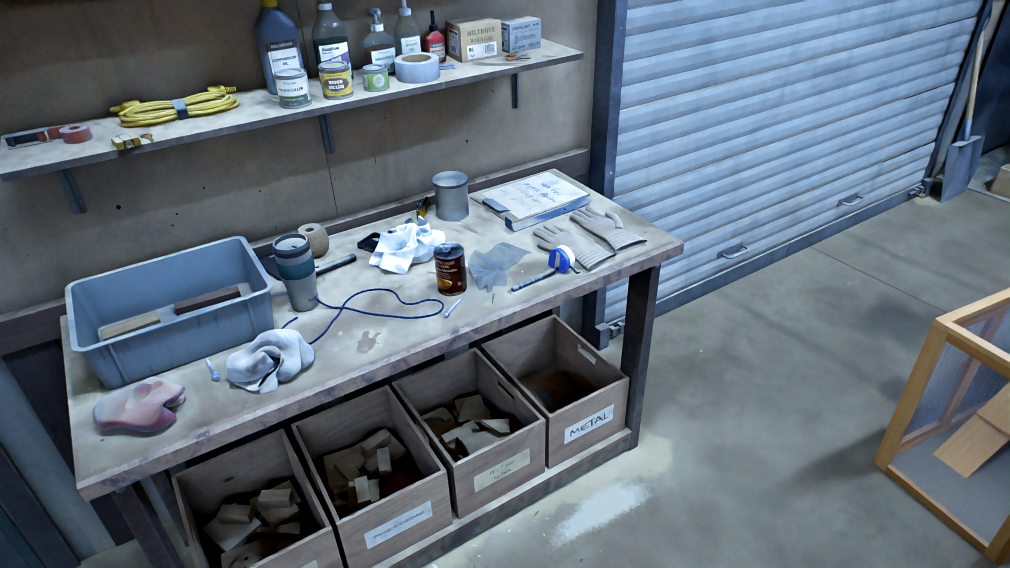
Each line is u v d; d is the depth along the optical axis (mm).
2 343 1538
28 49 1341
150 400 1253
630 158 2385
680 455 2259
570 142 2273
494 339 2282
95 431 1256
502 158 2142
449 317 1535
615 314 2746
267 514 1877
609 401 2102
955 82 3488
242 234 1776
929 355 1915
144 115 1392
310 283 1533
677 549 1959
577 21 2053
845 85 2940
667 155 2488
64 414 1718
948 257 3277
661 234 1836
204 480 1870
